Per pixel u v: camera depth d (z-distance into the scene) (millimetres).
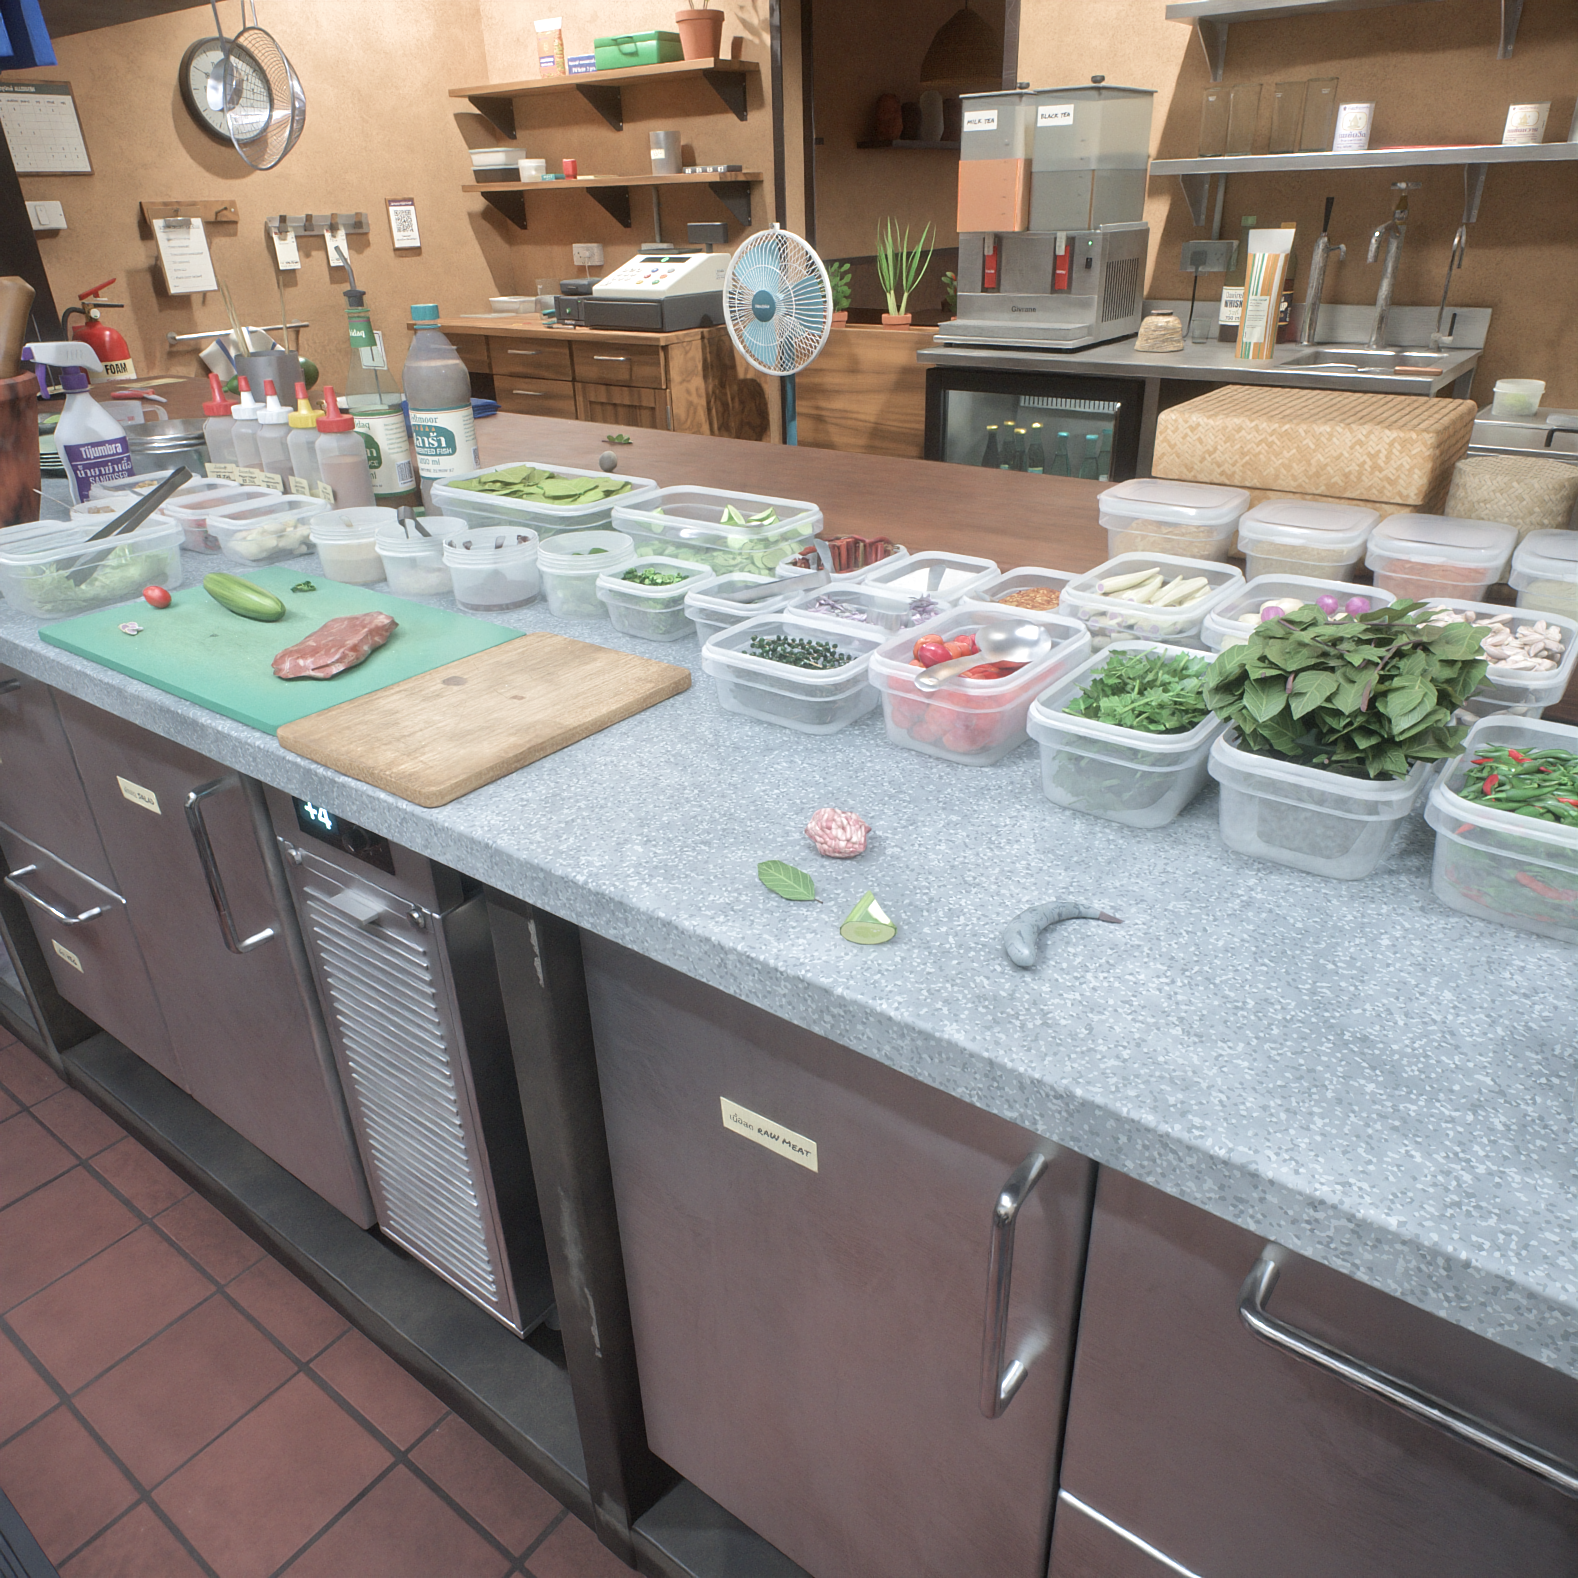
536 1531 1269
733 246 3913
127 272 3490
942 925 690
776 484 1511
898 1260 785
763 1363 948
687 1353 1022
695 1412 1056
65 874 1589
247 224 3729
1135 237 2984
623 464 1655
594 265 4310
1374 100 2704
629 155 4027
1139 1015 610
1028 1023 606
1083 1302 693
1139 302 3106
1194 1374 658
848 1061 737
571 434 1882
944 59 5031
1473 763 743
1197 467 1129
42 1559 1255
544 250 4431
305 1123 1389
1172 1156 540
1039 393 2902
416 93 4067
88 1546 1269
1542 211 2597
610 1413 1109
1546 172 2567
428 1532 1272
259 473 1584
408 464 1613
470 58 4196
